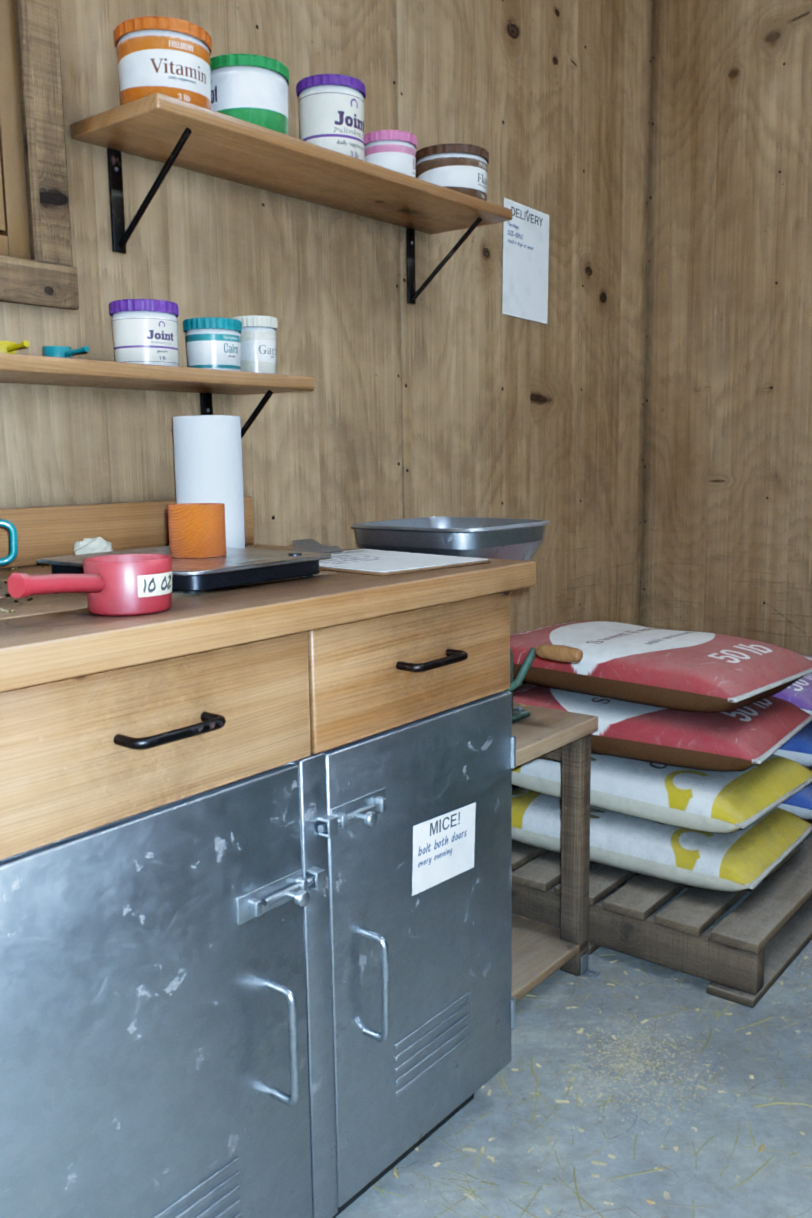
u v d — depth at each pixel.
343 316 2.106
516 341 2.616
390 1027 1.404
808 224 2.843
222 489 1.666
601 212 2.904
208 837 1.116
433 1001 1.481
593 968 2.120
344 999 1.322
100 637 0.953
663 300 3.132
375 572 1.388
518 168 2.561
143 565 1.046
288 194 1.940
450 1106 1.539
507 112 2.504
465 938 1.534
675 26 3.006
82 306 1.631
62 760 0.965
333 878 1.285
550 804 2.391
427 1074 1.479
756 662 2.143
